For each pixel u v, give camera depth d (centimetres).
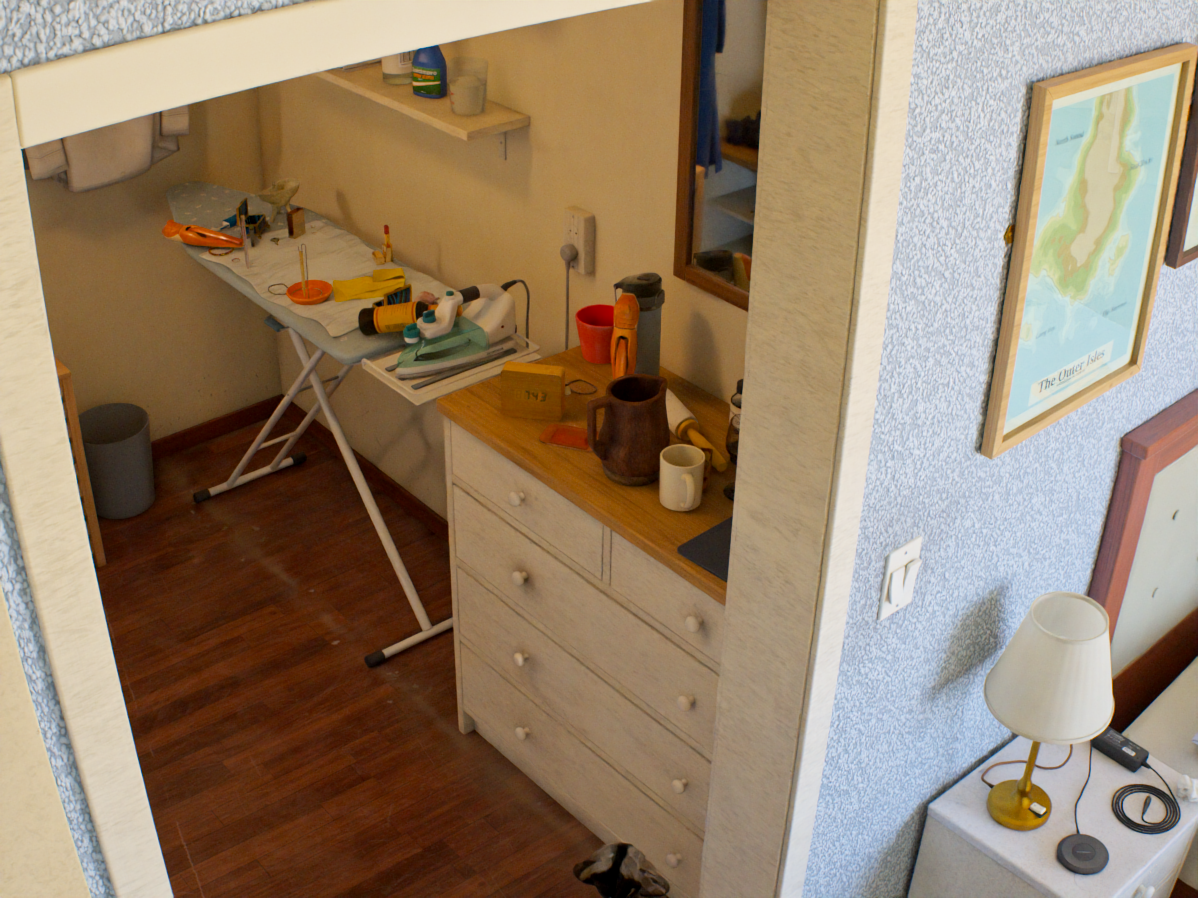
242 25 104.5
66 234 394.5
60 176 367.2
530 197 327.5
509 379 287.6
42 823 73.5
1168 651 291.9
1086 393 216.8
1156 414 244.8
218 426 455.2
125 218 405.0
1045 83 177.1
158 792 323.3
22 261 100.7
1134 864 230.3
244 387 457.4
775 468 190.5
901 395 186.2
